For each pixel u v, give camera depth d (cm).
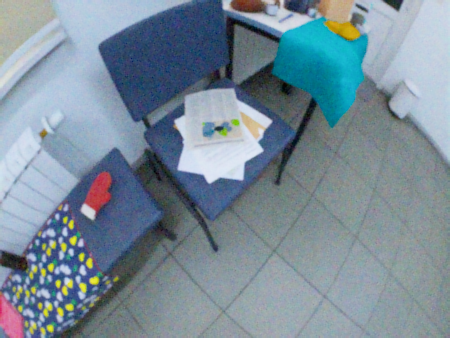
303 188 108.5
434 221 94.0
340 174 112.9
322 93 56.1
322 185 109.4
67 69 46.4
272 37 59.8
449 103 91.6
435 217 95.4
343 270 86.6
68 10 33.5
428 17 66.9
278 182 107.3
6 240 40.3
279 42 59.3
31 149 41.2
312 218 100.5
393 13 98.9
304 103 140.0
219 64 70.4
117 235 53.1
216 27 58.6
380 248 90.2
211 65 68.0
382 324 68.1
